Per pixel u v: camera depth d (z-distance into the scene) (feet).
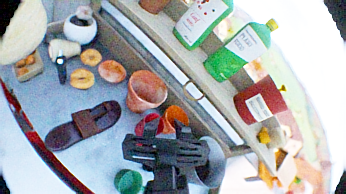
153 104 1.292
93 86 1.401
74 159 0.950
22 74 0.782
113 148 1.237
